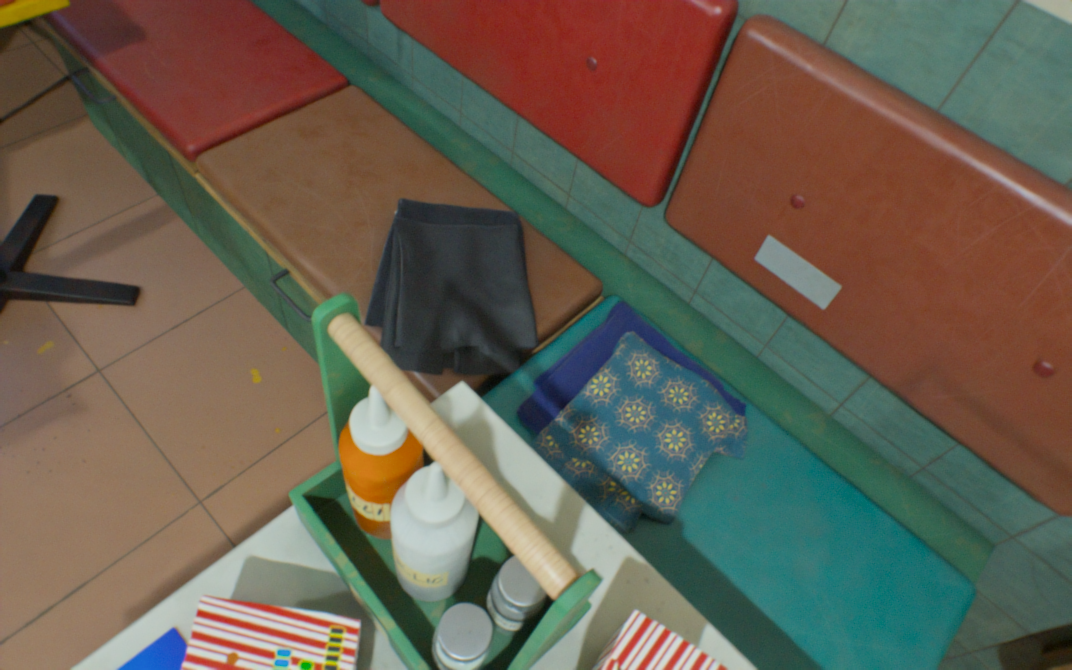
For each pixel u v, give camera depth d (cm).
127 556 125.3
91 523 127.8
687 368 103.1
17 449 134.1
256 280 143.5
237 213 120.5
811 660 84.0
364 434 45.3
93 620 118.6
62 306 153.7
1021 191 68.6
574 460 94.4
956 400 86.8
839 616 87.6
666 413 97.3
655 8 87.0
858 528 94.9
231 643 45.6
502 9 106.3
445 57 123.1
